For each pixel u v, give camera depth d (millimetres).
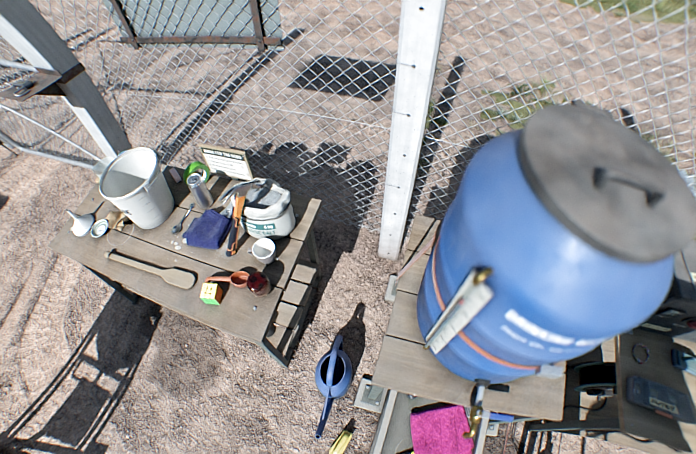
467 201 618
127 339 1673
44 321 1692
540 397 936
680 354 945
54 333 1655
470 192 620
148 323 1738
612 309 465
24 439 1363
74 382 1509
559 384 955
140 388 1527
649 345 989
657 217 427
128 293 1723
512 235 530
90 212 1319
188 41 1213
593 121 552
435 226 1296
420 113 1108
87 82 1529
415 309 1114
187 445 1390
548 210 474
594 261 455
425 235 1273
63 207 2201
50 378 1514
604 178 432
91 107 1602
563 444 1396
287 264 1200
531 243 507
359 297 1873
